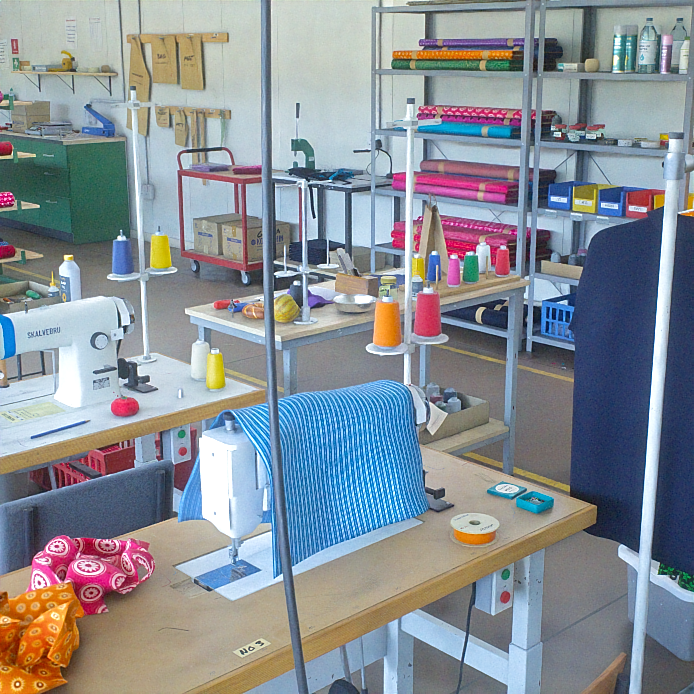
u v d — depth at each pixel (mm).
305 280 3571
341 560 2045
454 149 7001
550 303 6121
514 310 4232
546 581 3566
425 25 6924
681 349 2211
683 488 2268
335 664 2543
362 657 2388
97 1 9761
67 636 1601
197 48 8753
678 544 2301
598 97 6153
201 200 9135
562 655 3132
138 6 9278
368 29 7371
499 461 4598
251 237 7954
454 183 6388
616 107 6080
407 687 2686
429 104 7057
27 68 10592
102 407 2917
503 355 6174
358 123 7602
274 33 8082
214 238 8227
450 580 1994
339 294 4008
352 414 2063
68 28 10204
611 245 2298
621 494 2401
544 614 3359
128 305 3000
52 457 2649
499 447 4758
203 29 8701
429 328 2506
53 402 2959
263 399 3069
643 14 5858
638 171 6050
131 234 10015
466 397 4462
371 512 2096
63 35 10295
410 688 2694
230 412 1948
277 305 3556
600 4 5504
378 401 2108
